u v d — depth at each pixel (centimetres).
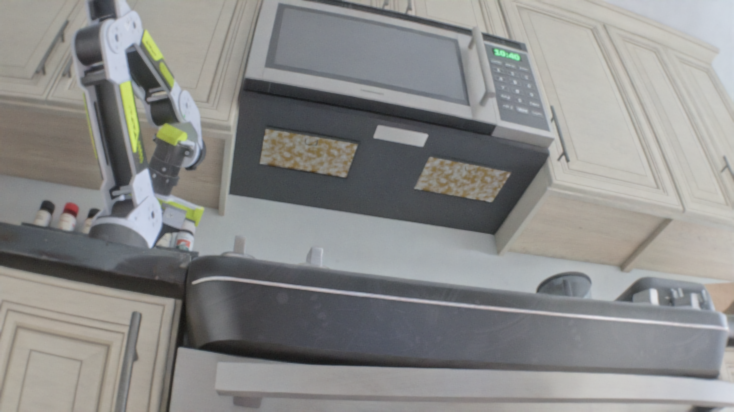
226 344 58.4
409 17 159.0
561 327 66.0
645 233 163.4
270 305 59.0
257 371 52.1
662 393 58.4
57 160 134.7
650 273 180.3
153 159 96.4
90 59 73.5
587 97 171.3
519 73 155.2
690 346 70.5
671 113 182.6
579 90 172.3
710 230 163.2
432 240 164.6
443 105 137.2
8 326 56.2
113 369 57.7
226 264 59.7
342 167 148.0
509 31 182.0
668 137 173.2
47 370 54.8
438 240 165.1
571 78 175.2
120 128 80.7
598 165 152.7
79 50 72.3
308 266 62.1
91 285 62.3
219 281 58.7
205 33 143.0
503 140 142.4
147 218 80.8
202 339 58.6
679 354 69.6
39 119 123.1
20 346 55.7
